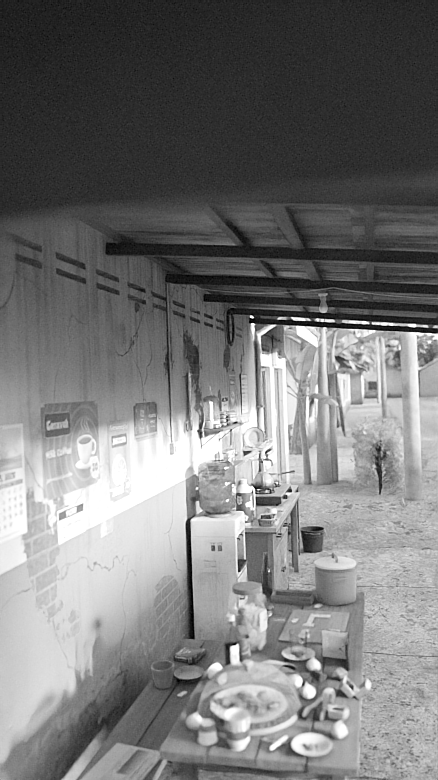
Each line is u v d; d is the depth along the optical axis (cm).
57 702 262.3
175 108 32.1
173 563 420.3
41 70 33.8
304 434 1184.8
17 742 231.8
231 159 31.5
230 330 619.9
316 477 1179.9
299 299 502.0
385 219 259.1
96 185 33.1
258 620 263.2
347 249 300.4
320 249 303.3
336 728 194.4
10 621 231.4
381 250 296.9
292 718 205.7
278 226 285.9
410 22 29.5
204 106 31.8
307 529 719.1
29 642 243.4
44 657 253.8
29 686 241.8
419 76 29.4
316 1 30.5
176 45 32.1
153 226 306.2
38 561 252.7
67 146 33.5
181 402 452.6
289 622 292.4
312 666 241.2
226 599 441.2
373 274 368.9
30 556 247.7
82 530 292.5
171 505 420.8
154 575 383.8
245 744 191.2
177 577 427.6
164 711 275.0
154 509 388.2
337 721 205.1
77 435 291.2
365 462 1053.4
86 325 305.0
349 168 30.2
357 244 307.3
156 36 32.3
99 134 33.1
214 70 31.7
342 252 300.9
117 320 342.9
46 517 261.2
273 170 31.0
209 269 426.6
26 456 247.9
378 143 29.9
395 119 29.7
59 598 268.1
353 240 306.6
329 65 30.4
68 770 268.6
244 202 31.5
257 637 263.1
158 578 390.5
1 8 34.4
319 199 31.4
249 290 514.7
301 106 30.7
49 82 33.7
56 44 33.6
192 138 31.9
